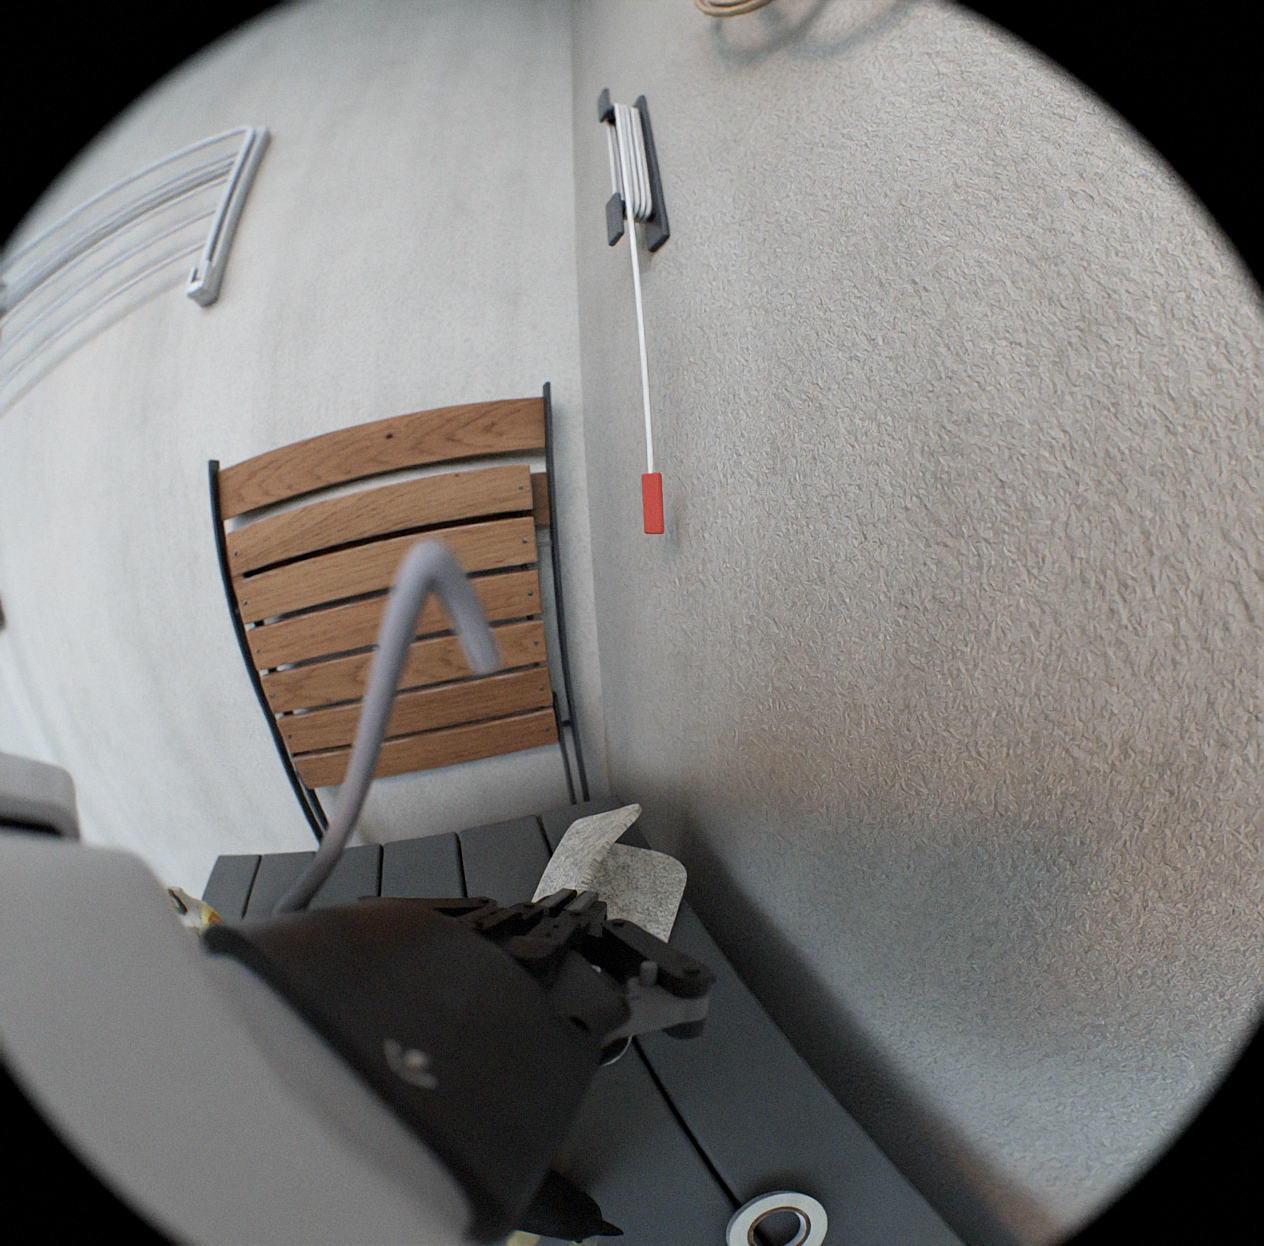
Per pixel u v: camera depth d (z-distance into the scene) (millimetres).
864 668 160
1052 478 58
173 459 222
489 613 427
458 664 434
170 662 302
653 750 428
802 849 215
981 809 101
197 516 273
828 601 174
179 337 143
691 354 216
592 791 636
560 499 465
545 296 352
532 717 492
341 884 244
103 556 189
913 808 136
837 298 104
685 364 226
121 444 153
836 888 185
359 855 280
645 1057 143
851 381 122
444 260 280
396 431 346
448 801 546
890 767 150
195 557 289
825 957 190
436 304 309
